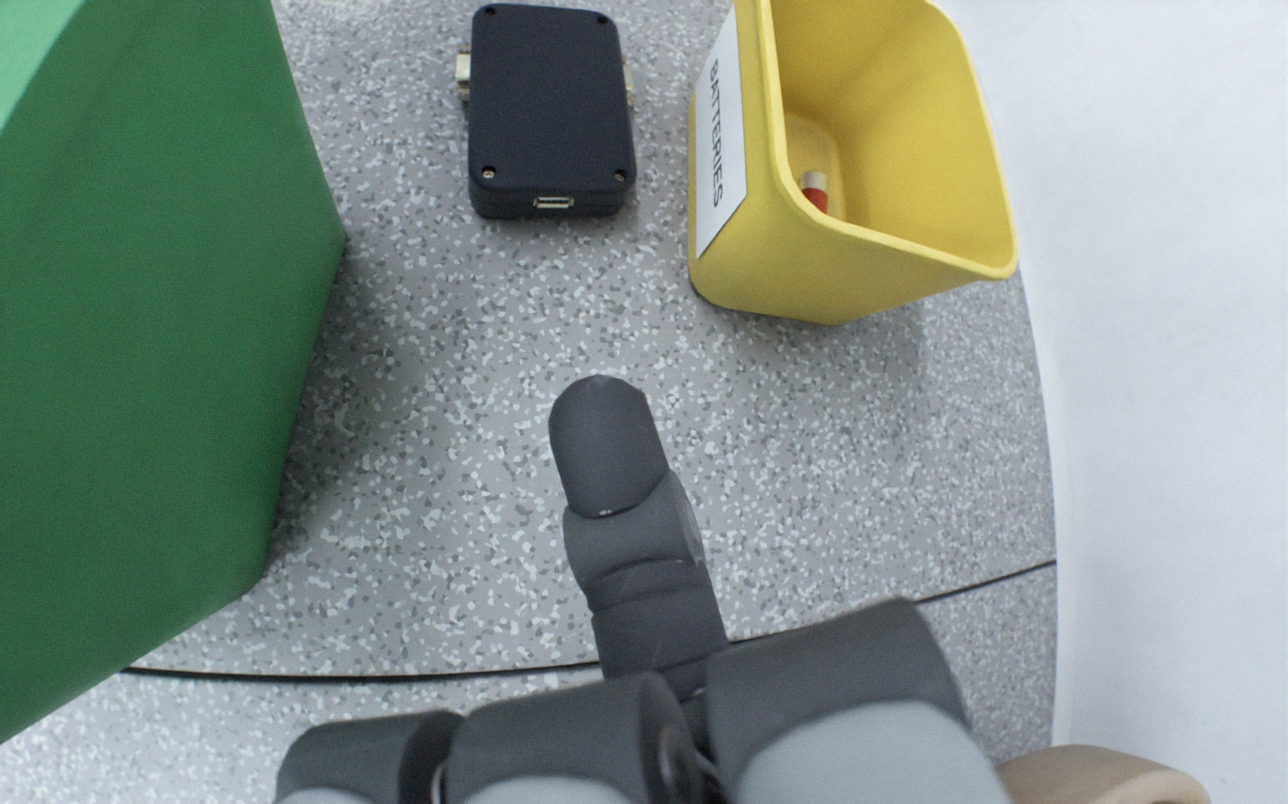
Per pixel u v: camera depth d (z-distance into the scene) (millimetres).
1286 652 135
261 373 129
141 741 130
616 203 198
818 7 181
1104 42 214
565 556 187
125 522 74
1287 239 142
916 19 179
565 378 197
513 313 195
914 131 199
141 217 65
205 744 138
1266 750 132
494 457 185
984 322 267
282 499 162
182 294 83
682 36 241
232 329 107
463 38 208
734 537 205
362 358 178
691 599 78
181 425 91
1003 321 273
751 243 161
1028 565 251
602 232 211
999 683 234
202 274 88
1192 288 191
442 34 205
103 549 67
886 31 188
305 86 185
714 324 218
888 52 198
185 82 64
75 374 57
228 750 140
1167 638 195
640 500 84
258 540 145
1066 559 258
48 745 116
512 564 181
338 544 166
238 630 150
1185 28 167
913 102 198
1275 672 138
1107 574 236
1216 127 165
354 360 177
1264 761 131
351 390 175
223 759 139
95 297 58
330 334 175
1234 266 169
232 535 125
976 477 247
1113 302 236
